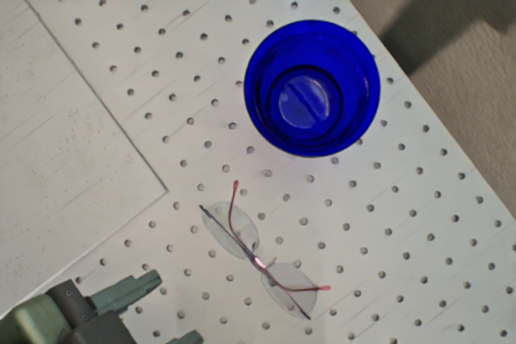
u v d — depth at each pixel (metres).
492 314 0.714
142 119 0.721
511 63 0.943
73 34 0.724
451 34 1.061
